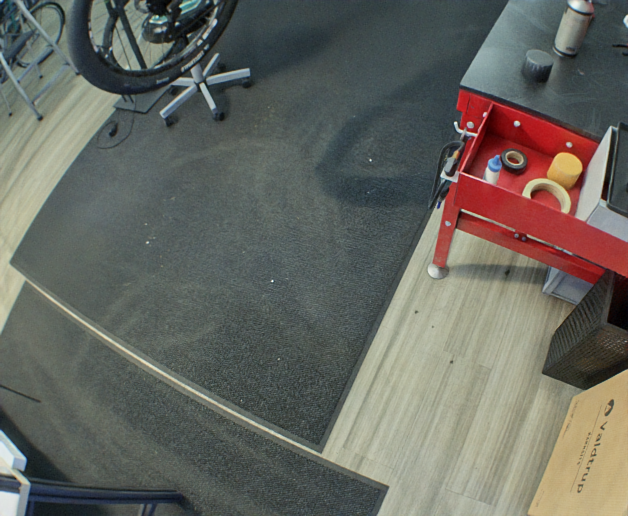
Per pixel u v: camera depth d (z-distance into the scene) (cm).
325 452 143.2
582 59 91.9
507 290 168.0
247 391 148.5
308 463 140.8
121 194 177.4
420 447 145.4
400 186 182.4
